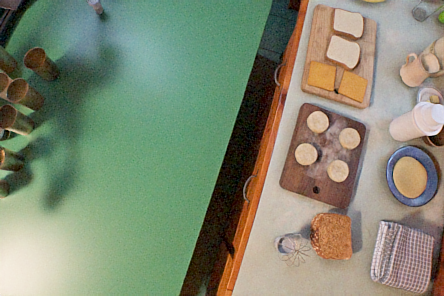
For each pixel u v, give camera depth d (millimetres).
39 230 858
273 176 740
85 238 852
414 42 801
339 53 760
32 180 885
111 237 851
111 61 948
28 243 851
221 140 894
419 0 828
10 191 880
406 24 812
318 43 781
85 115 917
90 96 928
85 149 898
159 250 843
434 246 699
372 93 774
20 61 959
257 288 694
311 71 762
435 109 600
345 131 719
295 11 1823
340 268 697
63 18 985
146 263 837
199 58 942
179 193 870
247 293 693
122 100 923
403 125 686
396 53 795
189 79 930
